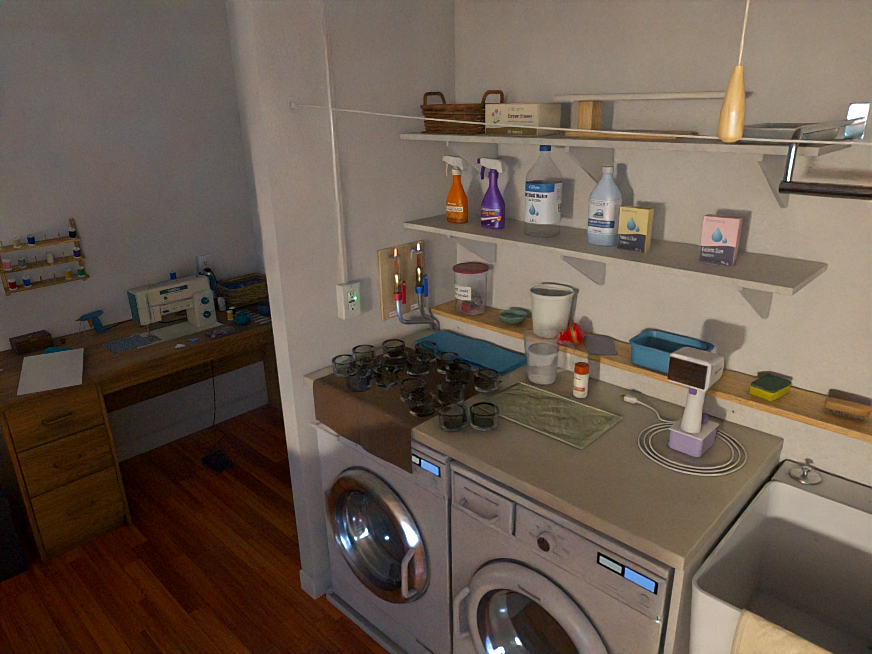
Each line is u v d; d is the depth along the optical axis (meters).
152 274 3.160
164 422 3.388
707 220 1.556
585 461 1.521
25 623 2.250
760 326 1.727
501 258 2.309
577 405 1.782
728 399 1.670
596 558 1.368
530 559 1.524
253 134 1.791
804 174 1.556
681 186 1.776
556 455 1.549
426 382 1.960
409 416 1.752
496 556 1.612
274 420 3.638
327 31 1.811
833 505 1.437
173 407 3.406
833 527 1.447
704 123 1.688
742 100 0.437
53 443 2.432
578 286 2.107
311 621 2.231
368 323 2.204
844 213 1.518
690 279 1.830
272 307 1.980
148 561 2.541
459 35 2.174
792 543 1.520
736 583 1.436
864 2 1.386
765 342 1.729
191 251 3.280
